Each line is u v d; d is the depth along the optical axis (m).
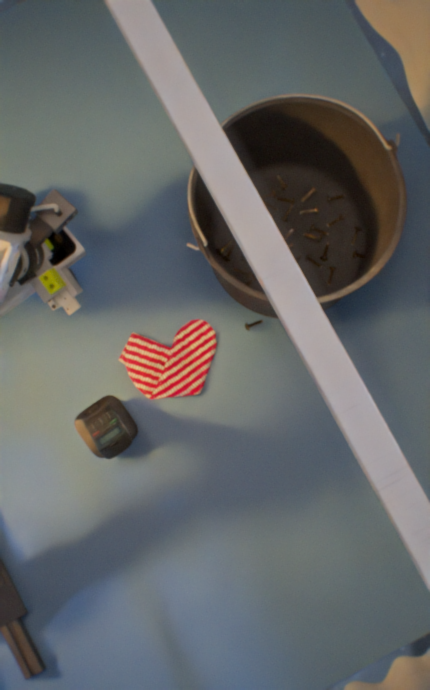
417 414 1.914
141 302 1.937
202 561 1.882
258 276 1.117
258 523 1.890
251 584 1.878
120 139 1.974
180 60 1.144
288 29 2.000
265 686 1.857
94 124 1.977
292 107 1.729
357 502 1.895
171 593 1.876
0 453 1.904
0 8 2.927
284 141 1.859
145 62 1.143
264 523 1.890
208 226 1.921
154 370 1.911
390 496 1.088
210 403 1.916
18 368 1.923
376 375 1.922
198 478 1.900
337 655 1.863
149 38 1.146
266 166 1.948
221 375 1.922
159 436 1.908
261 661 1.862
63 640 1.866
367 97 1.984
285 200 1.942
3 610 1.836
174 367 1.905
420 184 1.964
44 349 1.927
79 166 1.968
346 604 1.874
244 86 1.986
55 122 1.978
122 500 1.895
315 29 2.000
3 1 2.930
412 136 1.975
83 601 1.874
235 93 1.985
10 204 1.580
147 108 1.981
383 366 1.924
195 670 1.860
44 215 1.672
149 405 1.915
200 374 1.914
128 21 1.149
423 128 2.888
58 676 1.858
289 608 1.873
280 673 1.860
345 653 1.864
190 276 1.943
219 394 1.918
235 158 1.131
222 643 1.865
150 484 1.898
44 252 1.716
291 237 1.944
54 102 1.982
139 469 1.901
